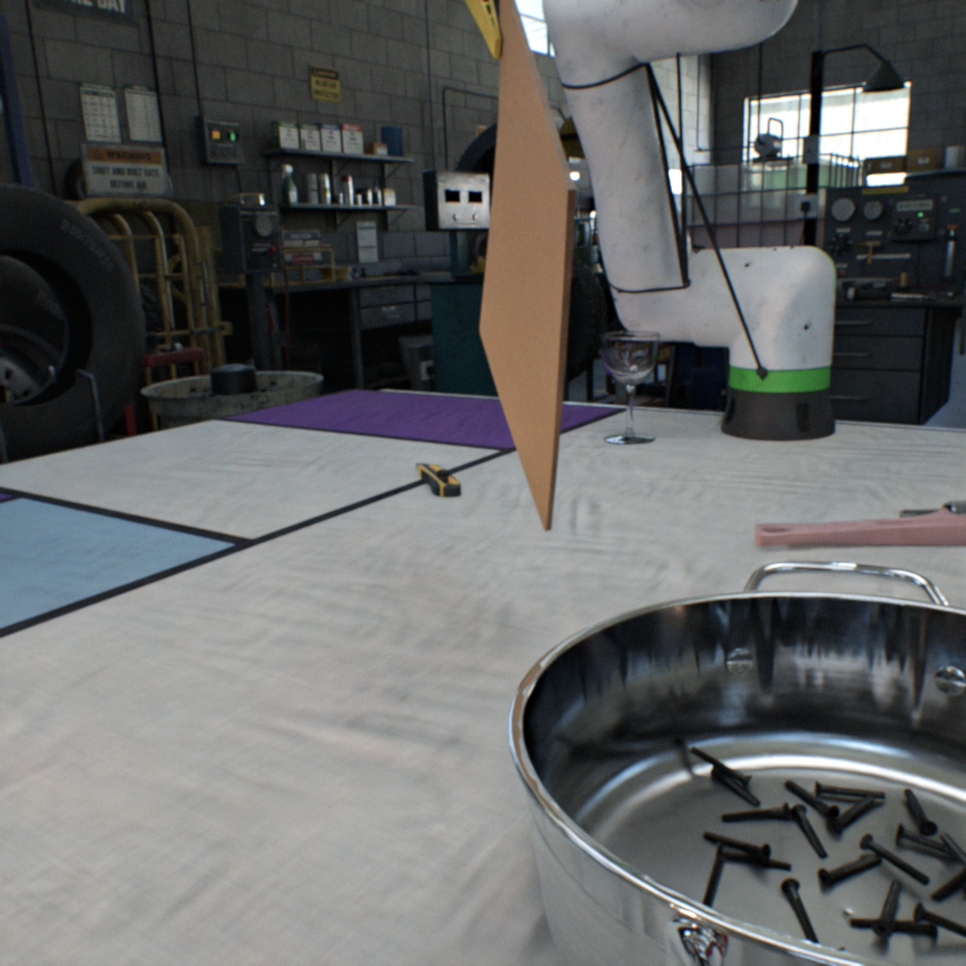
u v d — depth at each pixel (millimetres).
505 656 630
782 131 6351
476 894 399
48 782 499
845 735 482
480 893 400
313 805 469
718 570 776
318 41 6362
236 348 6068
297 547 884
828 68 11431
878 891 387
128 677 622
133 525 980
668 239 1257
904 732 469
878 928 360
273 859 428
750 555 810
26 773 509
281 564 837
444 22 7455
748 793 454
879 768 471
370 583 780
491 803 464
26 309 3069
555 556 828
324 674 614
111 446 1405
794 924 370
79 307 2717
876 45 11082
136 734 546
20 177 3671
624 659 458
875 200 3709
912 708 466
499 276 696
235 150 5777
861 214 3749
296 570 819
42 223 2402
